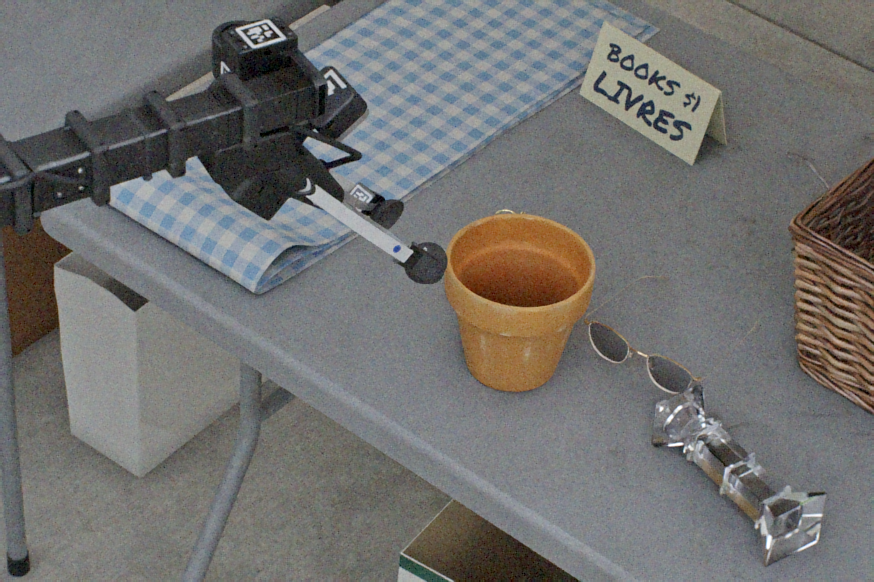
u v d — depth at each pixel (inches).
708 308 93.14
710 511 84.62
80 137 68.47
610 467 86.02
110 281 123.96
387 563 121.16
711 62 106.12
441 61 104.51
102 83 103.48
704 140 101.60
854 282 85.54
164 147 69.64
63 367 123.83
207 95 70.85
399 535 122.70
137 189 95.03
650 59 100.69
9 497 115.32
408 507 124.28
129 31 106.63
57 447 126.12
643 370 90.13
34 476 124.38
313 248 93.77
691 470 86.15
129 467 124.81
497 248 89.28
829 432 88.13
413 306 92.17
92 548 120.74
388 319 91.50
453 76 103.63
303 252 93.31
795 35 160.29
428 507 124.36
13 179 66.78
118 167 69.11
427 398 88.23
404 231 95.67
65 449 126.04
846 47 159.56
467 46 105.51
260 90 71.34
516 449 86.44
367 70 103.66
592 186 98.67
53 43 105.57
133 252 93.65
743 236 96.73
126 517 122.53
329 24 106.61
